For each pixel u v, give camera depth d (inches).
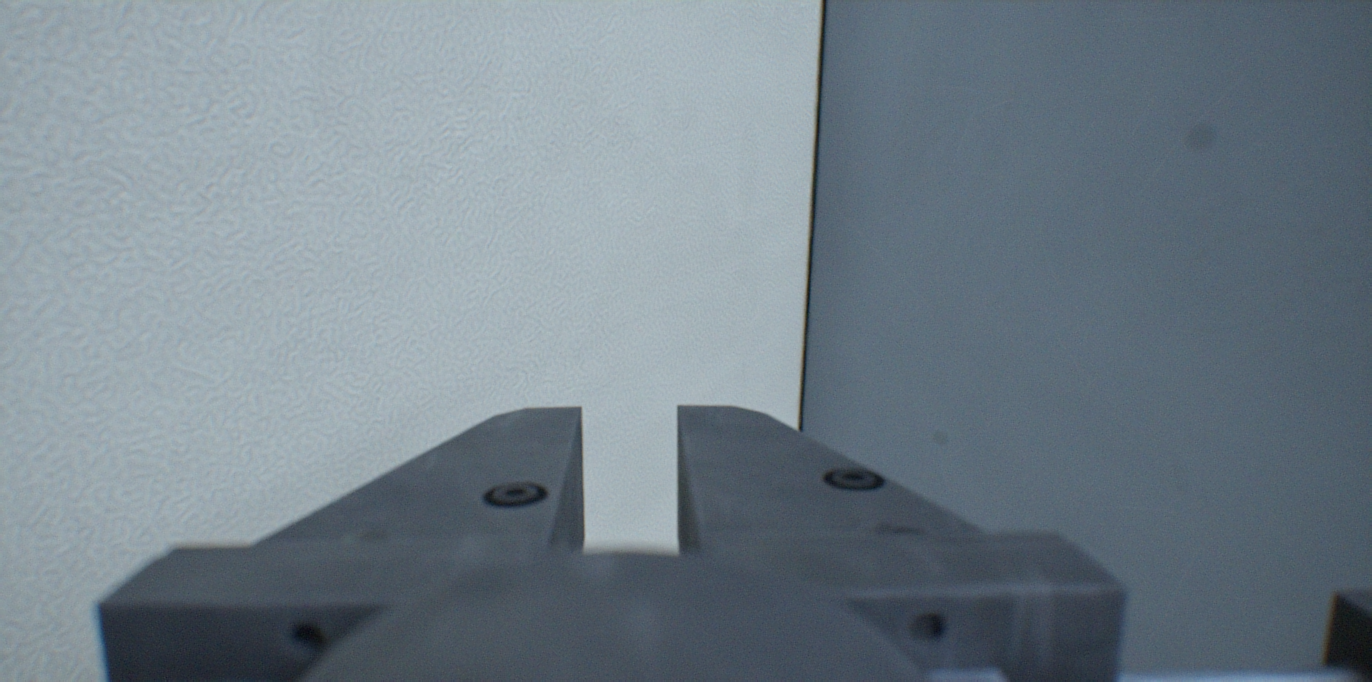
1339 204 9.14
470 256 7.55
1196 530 11.15
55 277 4.89
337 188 6.30
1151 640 12.00
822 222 12.89
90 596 5.45
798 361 13.92
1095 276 10.87
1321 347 9.67
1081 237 10.82
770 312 12.68
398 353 7.13
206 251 5.60
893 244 12.34
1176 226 10.14
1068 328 11.28
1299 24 8.84
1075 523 12.11
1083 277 10.96
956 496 13.09
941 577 2.85
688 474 4.62
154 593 2.73
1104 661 2.82
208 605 2.67
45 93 4.65
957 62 11.00
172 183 5.32
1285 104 9.14
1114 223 10.54
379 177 6.59
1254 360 10.12
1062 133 10.55
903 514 4.08
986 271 11.68
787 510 4.12
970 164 11.33
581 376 9.26
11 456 4.90
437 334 7.43
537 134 7.90
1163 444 11.05
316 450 6.66
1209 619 11.43
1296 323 9.74
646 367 10.27
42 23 4.56
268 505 6.41
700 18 9.59
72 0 4.65
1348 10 8.57
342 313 6.58
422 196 6.97
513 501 4.20
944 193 11.66
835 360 13.55
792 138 12.04
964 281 11.91
